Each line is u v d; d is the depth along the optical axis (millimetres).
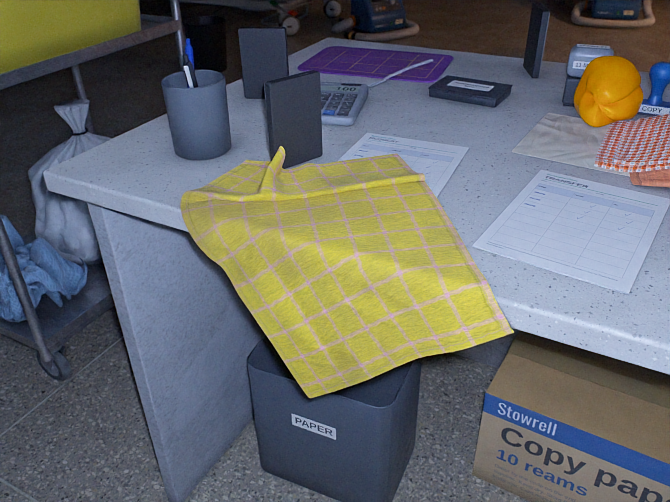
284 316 679
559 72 1090
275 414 1140
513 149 807
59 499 1220
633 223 637
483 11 4976
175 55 4058
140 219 902
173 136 800
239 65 3819
